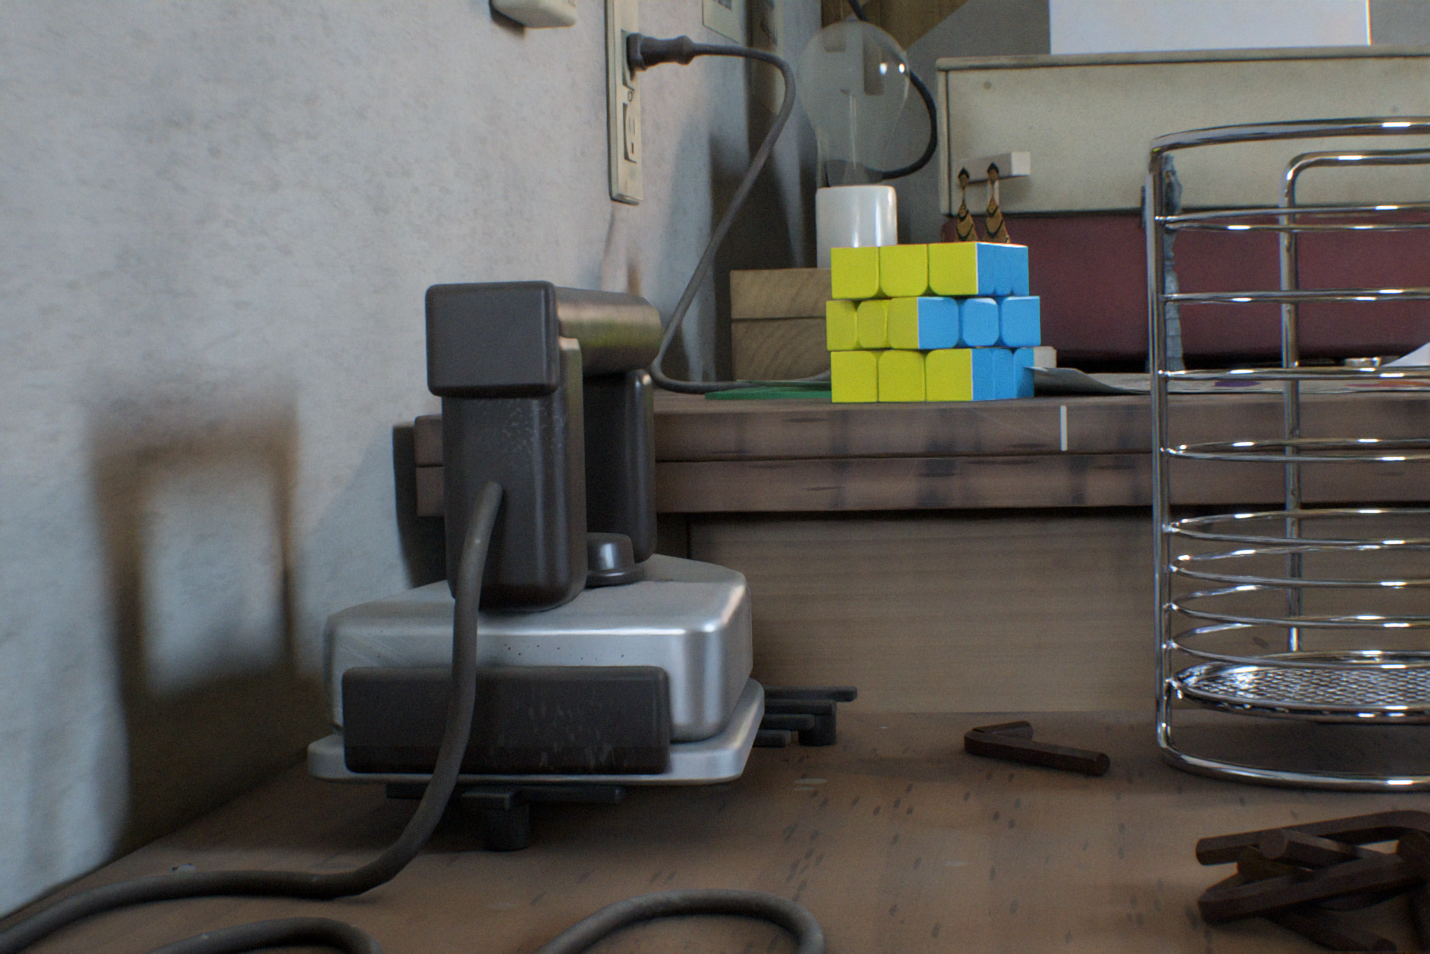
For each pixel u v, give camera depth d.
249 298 0.750
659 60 1.336
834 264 0.915
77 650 0.617
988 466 0.871
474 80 1.029
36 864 0.588
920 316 0.891
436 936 0.528
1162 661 0.722
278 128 0.778
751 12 1.870
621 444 0.741
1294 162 0.768
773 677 0.926
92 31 0.629
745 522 0.924
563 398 0.613
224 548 0.725
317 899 0.566
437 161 0.970
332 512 0.830
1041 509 0.908
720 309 1.696
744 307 1.282
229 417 0.731
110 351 0.641
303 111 0.803
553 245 1.177
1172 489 0.862
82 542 0.621
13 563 0.580
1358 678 0.746
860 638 0.921
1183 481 0.861
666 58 1.334
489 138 1.054
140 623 0.659
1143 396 0.919
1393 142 1.505
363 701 0.612
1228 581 0.683
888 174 2.317
